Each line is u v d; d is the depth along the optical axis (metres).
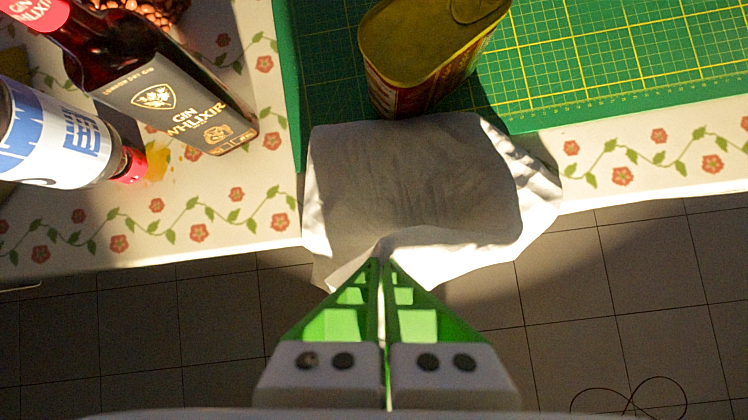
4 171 0.168
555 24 0.261
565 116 0.253
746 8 0.255
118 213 0.268
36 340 1.033
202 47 0.279
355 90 0.264
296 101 0.266
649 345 0.939
